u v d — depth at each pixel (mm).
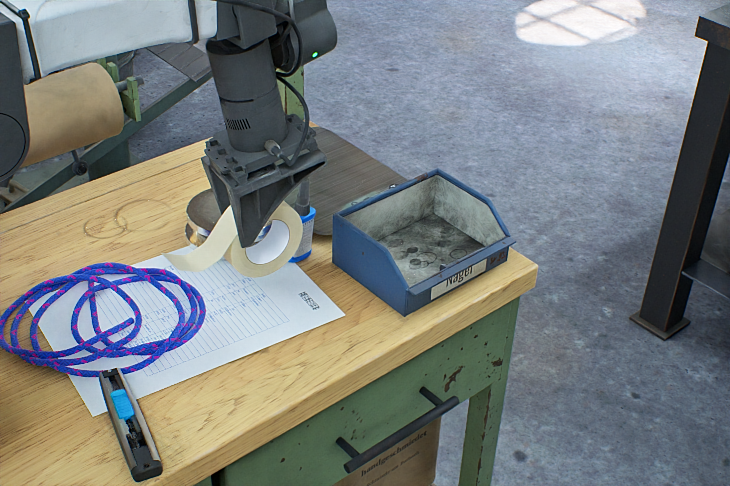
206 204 1199
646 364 2392
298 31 891
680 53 3815
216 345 1071
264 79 903
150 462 920
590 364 2386
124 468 932
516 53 3770
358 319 1115
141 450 931
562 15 4075
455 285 1158
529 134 3274
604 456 2152
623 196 2988
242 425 980
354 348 1076
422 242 1229
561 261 2716
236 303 1128
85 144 1159
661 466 2133
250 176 940
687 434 2211
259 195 966
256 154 937
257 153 938
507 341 1283
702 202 2249
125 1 774
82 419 980
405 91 3493
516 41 3857
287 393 1018
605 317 2530
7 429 966
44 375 1028
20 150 747
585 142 3243
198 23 821
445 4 4130
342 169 1335
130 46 797
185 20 815
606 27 3991
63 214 1262
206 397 1010
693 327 2508
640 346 2444
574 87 3557
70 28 752
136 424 958
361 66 3641
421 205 1258
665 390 2322
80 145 1153
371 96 3455
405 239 1234
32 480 917
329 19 931
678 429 2222
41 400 999
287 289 1152
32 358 1034
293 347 1074
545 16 4062
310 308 1125
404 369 1138
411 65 3660
